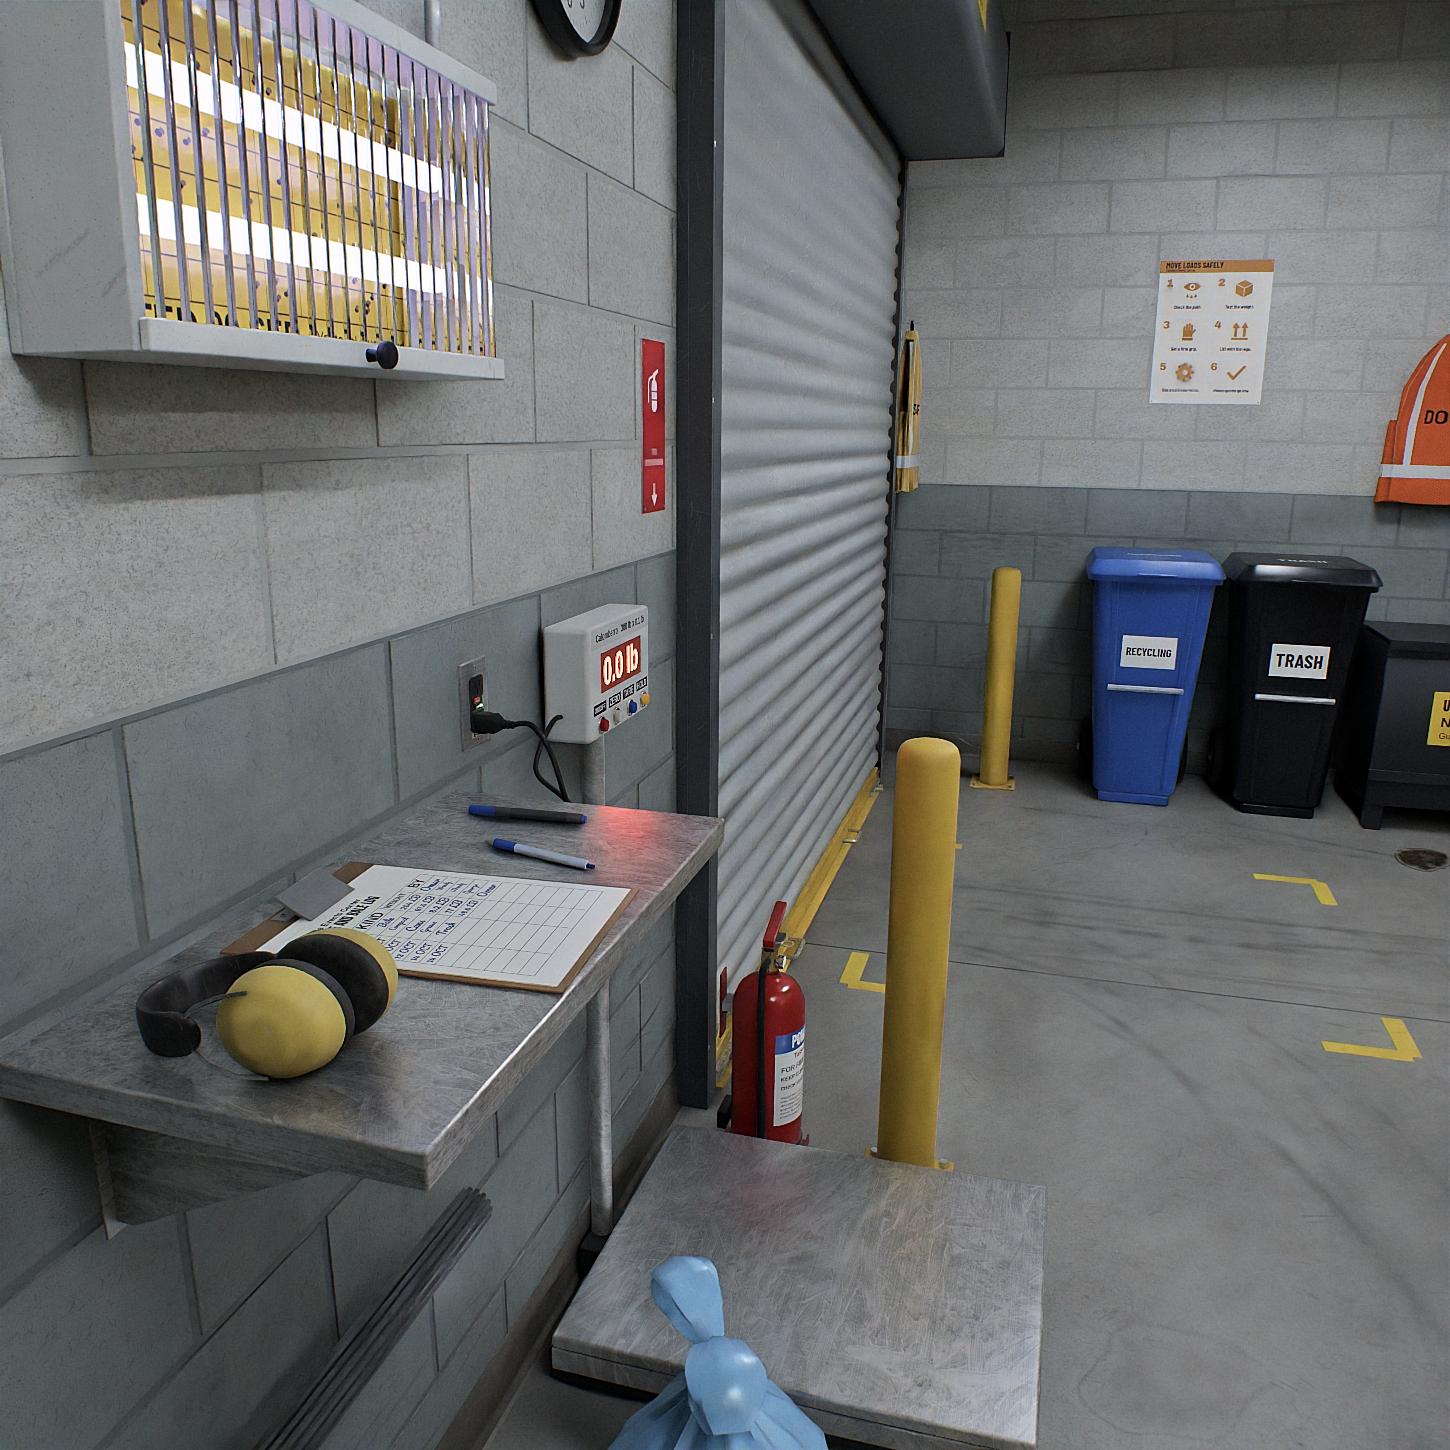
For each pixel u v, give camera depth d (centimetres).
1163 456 484.9
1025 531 507.6
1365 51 431.3
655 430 210.7
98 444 89.7
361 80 116.3
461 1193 147.9
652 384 207.4
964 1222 203.0
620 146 185.7
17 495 82.9
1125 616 448.2
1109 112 460.6
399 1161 75.2
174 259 93.1
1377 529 468.3
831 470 347.8
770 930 232.4
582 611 185.8
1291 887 383.7
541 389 165.1
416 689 138.7
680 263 215.5
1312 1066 274.4
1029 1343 175.4
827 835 389.1
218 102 82.4
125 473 92.6
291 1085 81.9
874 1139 246.1
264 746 112.3
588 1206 208.4
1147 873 395.6
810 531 329.3
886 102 358.5
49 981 89.0
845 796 424.6
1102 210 469.7
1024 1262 193.0
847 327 354.6
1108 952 335.3
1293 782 449.1
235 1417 114.7
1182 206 461.2
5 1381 87.0
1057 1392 180.0
